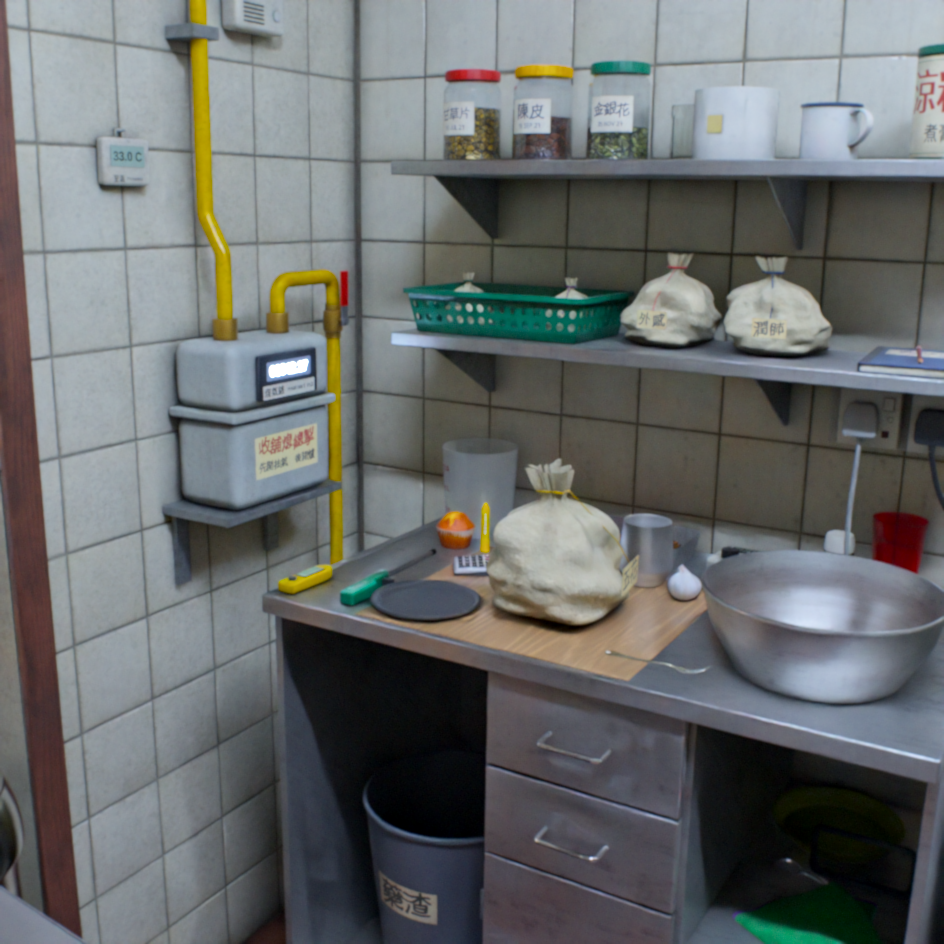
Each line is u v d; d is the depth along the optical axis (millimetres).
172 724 1929
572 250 1957
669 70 1803
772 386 1703
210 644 1987
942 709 1338
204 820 2036
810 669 1314
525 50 1926
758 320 1616
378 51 2081
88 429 1683
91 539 1717
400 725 2084
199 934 2066
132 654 1825
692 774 1409
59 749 1701
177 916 2006
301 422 1888
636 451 1973
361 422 2281
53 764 1694
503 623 1597
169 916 1988
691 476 1926
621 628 1584
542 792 1515
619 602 1597
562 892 1532
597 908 1506
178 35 1687
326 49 2038
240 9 1780
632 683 1404
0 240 1492
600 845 1483
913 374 1484
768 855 1697
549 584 1530
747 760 1645
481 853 1771
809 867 1666
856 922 1493
